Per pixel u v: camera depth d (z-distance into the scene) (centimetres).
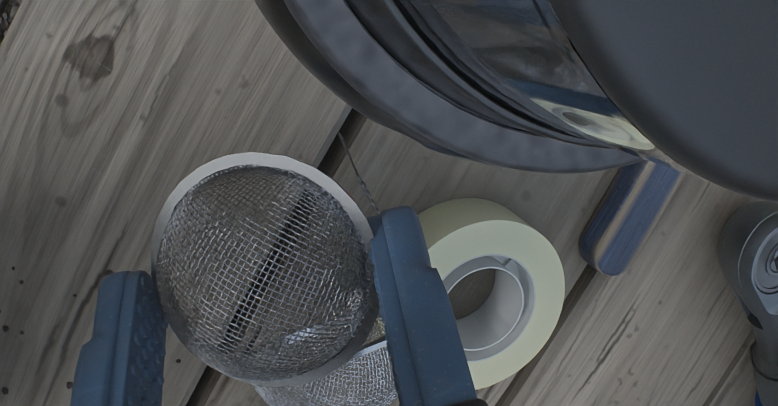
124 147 19.9
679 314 28.6
